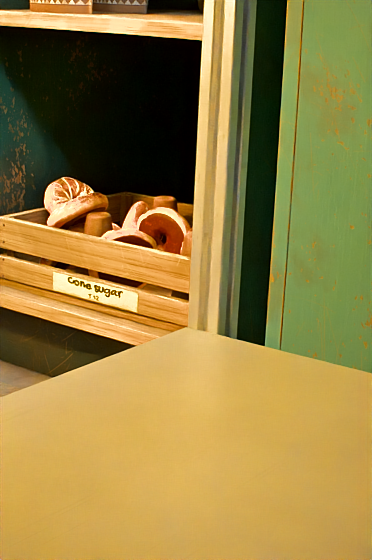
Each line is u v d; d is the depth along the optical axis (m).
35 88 1.647
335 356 1.267
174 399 0.909
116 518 0.702
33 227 1.552
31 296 1.569
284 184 1.265
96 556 0.653
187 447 0.817
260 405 0.905
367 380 0.973
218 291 1.071
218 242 1.061
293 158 1.253
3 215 1.645
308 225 1.257
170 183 1.968
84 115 1.748
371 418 0.887
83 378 0.945
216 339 1.065
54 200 1.644
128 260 1.462
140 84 1.846
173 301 1.431
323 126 1.223
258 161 1.333
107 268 1.486
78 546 0.663
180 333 1.077
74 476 0.758
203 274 1.082
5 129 1.613
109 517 0.703
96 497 0.729
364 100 1.187
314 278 1.265
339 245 1.239
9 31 1.579
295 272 1.278
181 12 1.722
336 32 1.191
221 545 0.674
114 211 1.790
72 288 1.529
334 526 0.704
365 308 1.234
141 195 1.791
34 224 1.553
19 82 1.617
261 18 1.280
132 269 1.461
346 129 1.207
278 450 0.819
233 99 1.026
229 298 1.093
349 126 1.204
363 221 1.216
